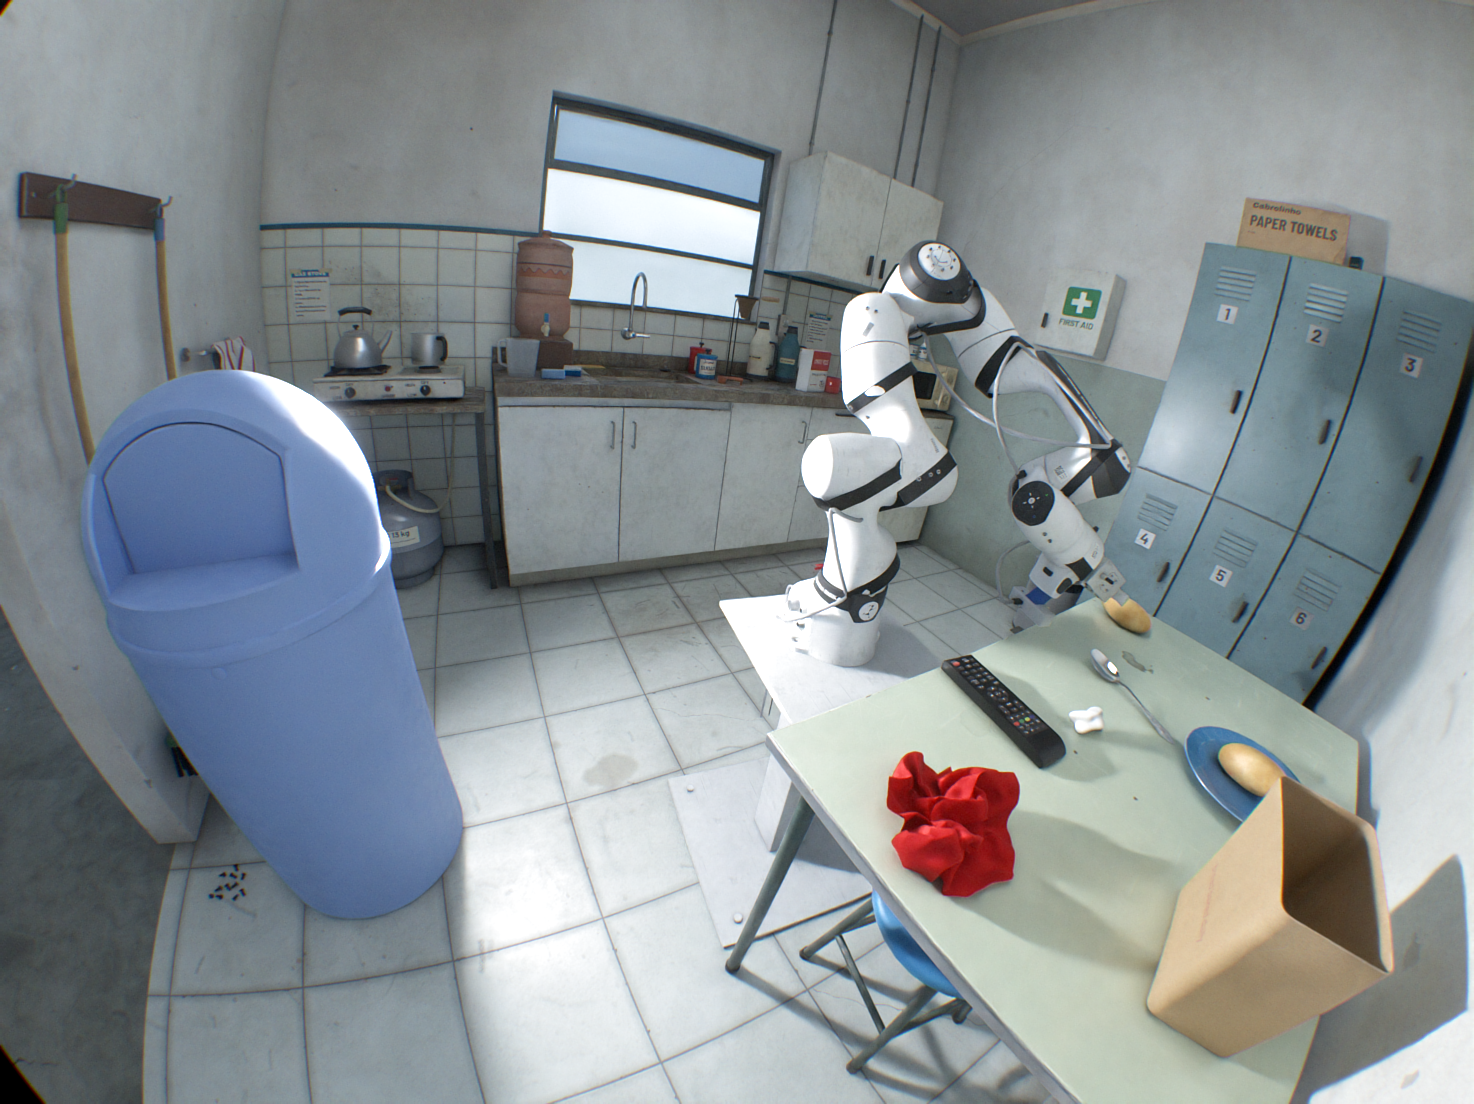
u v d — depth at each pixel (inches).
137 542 15.73
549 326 68.93
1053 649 29.17
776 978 31.67
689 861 40.47
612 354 84.26
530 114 60.12
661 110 68.80
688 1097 22.65
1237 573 50.89
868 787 18.14
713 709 59.18
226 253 39.99
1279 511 45.84
